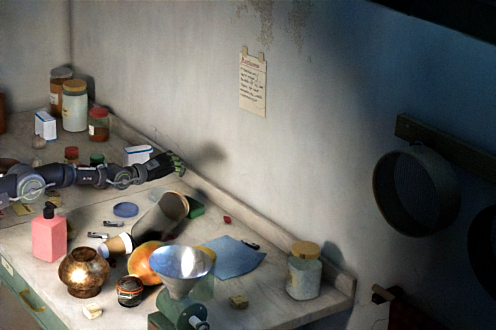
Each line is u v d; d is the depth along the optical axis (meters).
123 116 3.750
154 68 3.468
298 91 2.784
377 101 2.510
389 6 1.971
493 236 2.266
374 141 2.551
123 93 3.711
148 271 2.750
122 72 3.683
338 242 2.768
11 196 2.636
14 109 4.014
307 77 2.736
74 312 2.695
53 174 2.691
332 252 2.801
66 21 3.980
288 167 2.900
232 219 3.161
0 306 3.577
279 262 2.918
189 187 3.371
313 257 2.678
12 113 4.017
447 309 2.446
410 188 2.471
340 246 2.764
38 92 4.040
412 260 2.519
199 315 2.474
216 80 3.139
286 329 2.655
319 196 2.800
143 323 2.644
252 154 3.049
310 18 2.672
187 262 2.518
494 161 2.188
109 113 3.825
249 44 2.943
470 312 2.380
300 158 2.841
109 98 3.821
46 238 2.903
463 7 1.848
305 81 2.747
